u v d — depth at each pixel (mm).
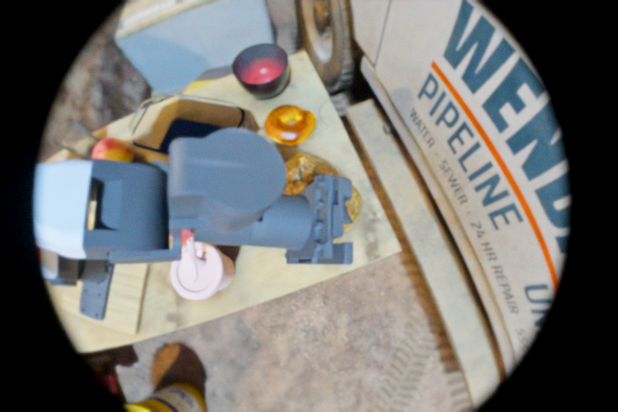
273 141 491
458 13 381
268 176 147
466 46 403
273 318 1123
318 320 1108
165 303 407
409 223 818
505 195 444
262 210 141
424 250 786
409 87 639
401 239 1194
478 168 497
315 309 1124
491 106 406
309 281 404
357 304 1117
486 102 414
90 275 369
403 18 541
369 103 978
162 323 397
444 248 783
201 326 1130
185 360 1084
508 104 368
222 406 1010
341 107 1457
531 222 395
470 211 569
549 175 329
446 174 618
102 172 155
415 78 598
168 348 1104
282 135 462
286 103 518
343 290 1141
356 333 1079
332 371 1035
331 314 1112
